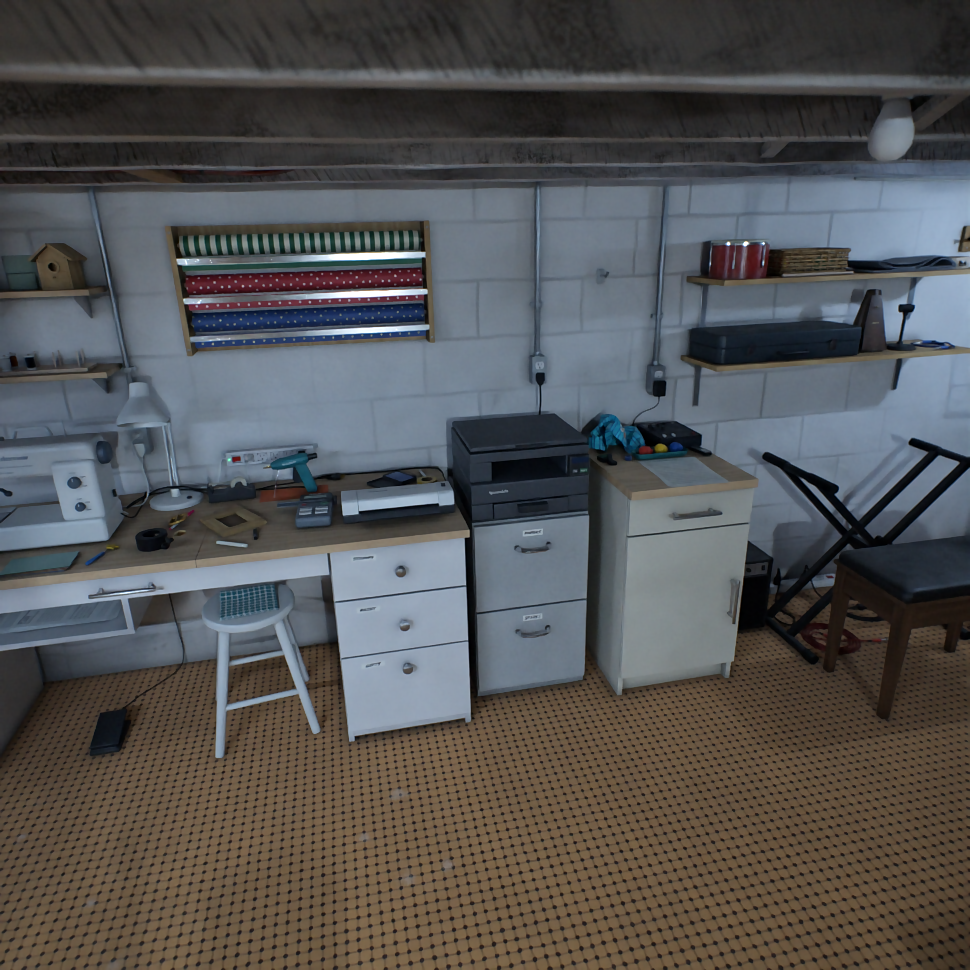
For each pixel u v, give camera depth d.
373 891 1.746
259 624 2.133
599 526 2.464
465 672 2.246
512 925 1.652
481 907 1.698
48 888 1.783
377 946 1.612
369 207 2.311
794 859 1.805
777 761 2.134
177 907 1.721
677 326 2.685
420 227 2.352
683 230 2.565
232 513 2.203
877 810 1.949
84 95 0.991
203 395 2.396
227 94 1.028
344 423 2.533
